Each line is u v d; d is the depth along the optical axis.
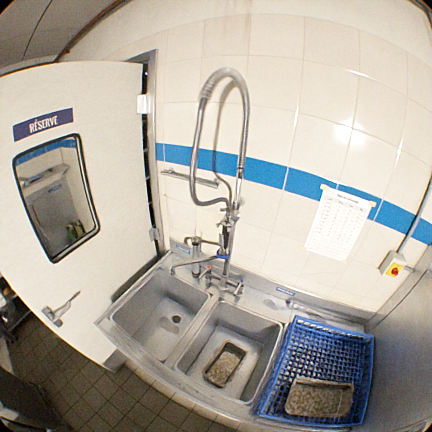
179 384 0.538
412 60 0.180
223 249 0.784
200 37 0.515
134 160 0.873
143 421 0.726
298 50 0.410
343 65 0.365
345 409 0.322
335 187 0.583
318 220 0.670
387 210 0.501
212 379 0.699
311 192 0.639
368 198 0.530
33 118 0.334
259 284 0.968
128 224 0.969
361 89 0.376
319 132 0.527
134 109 0.746
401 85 0.274
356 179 0.529
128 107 0.709
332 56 0.366
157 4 0.454
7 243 0.343
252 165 0.705
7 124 0.243
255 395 0.507
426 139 0.299
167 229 1.145
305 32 0.357
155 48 0.609
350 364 0.547
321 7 0.259
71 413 0.510
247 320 0.916
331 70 0.397
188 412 0.877
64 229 1.907
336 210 0.615
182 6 0.440
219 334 1.020
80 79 0.432
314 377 0.543
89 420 0.542
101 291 0.865
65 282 0.631
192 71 0.613
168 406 0.900
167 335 0.979
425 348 0.199
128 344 0.655
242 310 0.892
